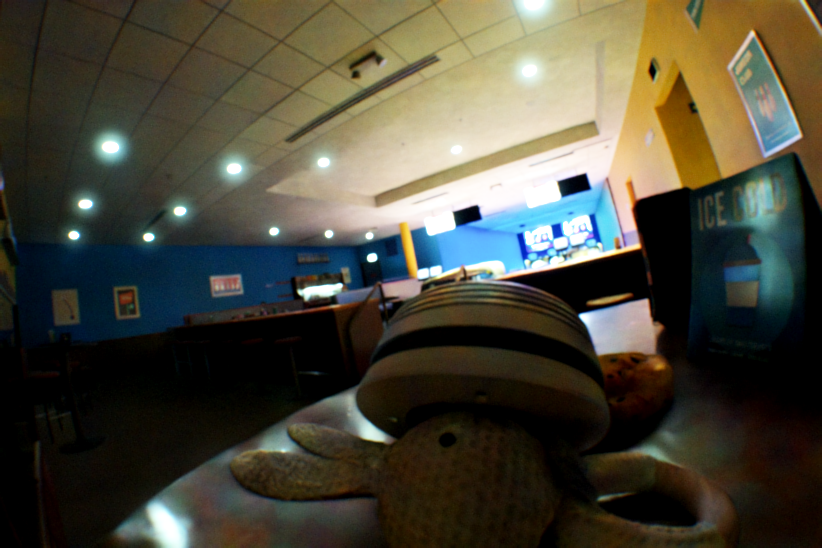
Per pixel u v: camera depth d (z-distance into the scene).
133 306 6.946
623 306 0.442
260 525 0.119
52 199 3.684
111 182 3.917
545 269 2.484
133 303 6.965
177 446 2.306
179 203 5.504
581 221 25.352
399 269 14.484
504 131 6.280
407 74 3.387
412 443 0.092
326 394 3.689
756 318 0.138
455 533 0.066
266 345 4.662
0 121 1.851
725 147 2.001
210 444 2.374
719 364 0.161
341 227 10.826
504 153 7.384
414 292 11.090
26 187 3.081
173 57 2.241
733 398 0.122
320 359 4.048
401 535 0.072
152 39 1.964
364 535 0.111
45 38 1.433
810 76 0.821
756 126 1.455
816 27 0.657
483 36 2.910
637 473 0.091
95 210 4.626
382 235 14.139
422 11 2.475
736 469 0.077
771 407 0.097
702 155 3.259
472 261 16.552
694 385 0.155
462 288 0.125
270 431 0.247
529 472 0.076
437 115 5.191
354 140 4.781
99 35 1.685
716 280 0.178
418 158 6.985
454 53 3.138
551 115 5.798
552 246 26.622
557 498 0.074
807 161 1.034
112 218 5.220
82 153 2.984
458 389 0.100
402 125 5.331
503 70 3.564
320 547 0.104
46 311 5.019
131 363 6.501
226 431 2.690
